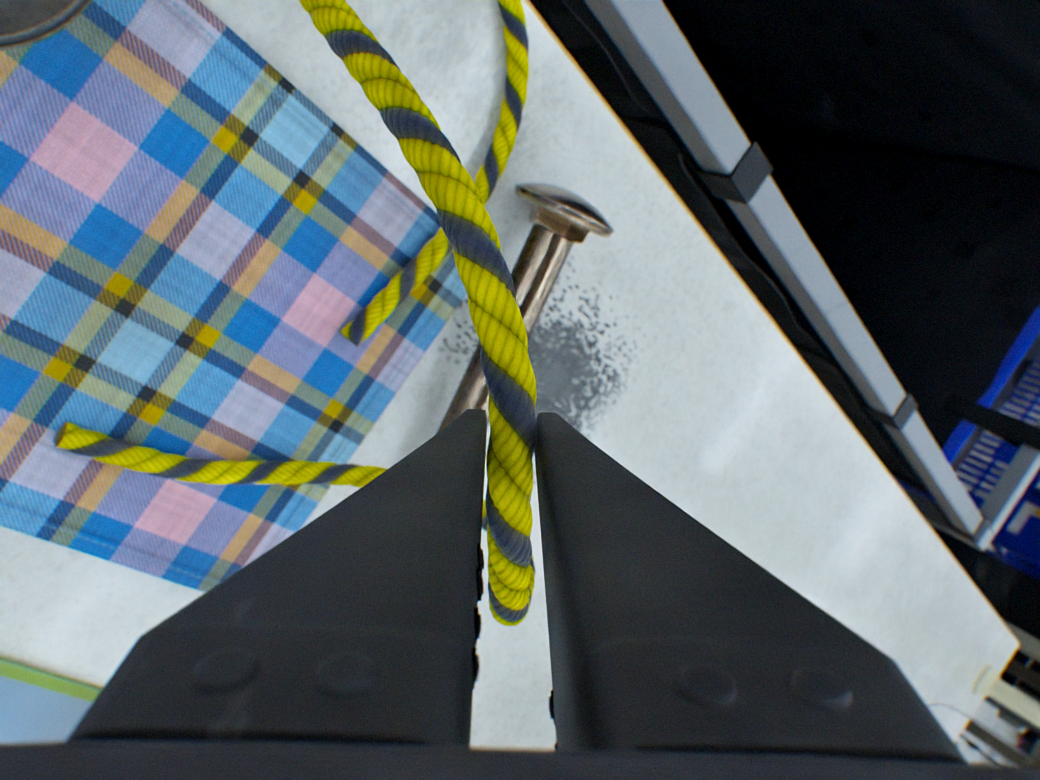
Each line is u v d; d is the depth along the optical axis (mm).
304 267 270
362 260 281
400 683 61
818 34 955
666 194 358
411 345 305
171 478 270
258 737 55
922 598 704
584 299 351
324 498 312
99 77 218
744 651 67
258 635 65
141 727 55
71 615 271
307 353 282
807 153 1161
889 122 1019
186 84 230
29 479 245
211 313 258
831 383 707
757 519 500
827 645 68
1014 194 937
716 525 476
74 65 214
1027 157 921
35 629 266
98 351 243
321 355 285
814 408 492
